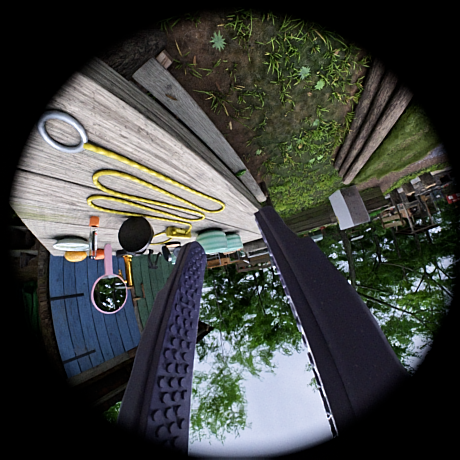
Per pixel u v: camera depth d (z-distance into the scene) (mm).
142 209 190
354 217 1858
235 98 495
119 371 815
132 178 113
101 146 67
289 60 305
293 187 1679
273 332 8822
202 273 69
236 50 266
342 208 2063
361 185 2025
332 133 771
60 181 71
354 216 1860
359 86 348
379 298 9089
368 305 9247
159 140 87
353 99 447
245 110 576
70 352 497
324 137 821
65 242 160
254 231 656
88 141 57
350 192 1952
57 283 635
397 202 2609
